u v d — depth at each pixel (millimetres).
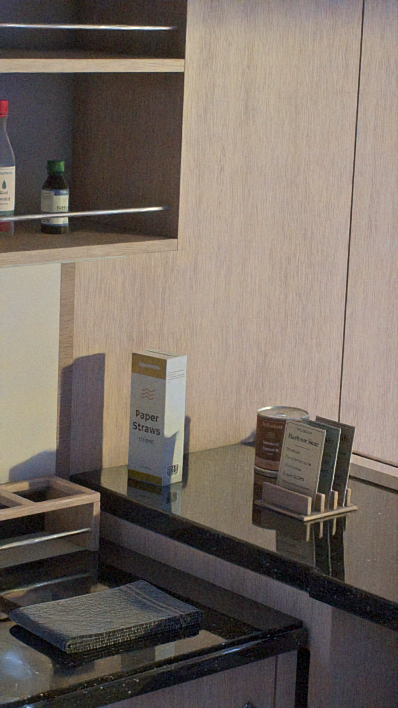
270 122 3060
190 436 3071
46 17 2702
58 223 2593
